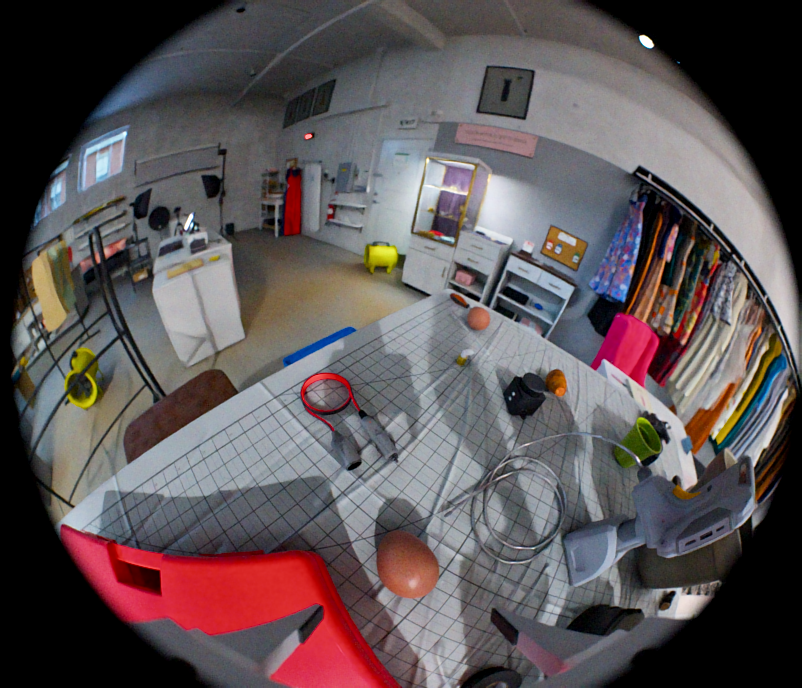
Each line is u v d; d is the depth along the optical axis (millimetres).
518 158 1754
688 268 851
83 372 221
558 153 1456
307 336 1863
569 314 2233
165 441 188
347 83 2102
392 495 239
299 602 79
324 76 2139
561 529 207
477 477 273
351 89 2160
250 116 2693
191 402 447
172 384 1113
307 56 1337
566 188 1625
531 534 206
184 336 1148
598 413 408
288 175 3451
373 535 196
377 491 240
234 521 159
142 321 1454
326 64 1588
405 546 156
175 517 123
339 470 251
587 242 1751
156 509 113
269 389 319
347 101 2348
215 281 1203
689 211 638
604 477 274
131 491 104
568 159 1428
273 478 219
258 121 2967
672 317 1112
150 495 121
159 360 1210
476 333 567
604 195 1390
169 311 973
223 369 1375
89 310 1148
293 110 2980
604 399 454
